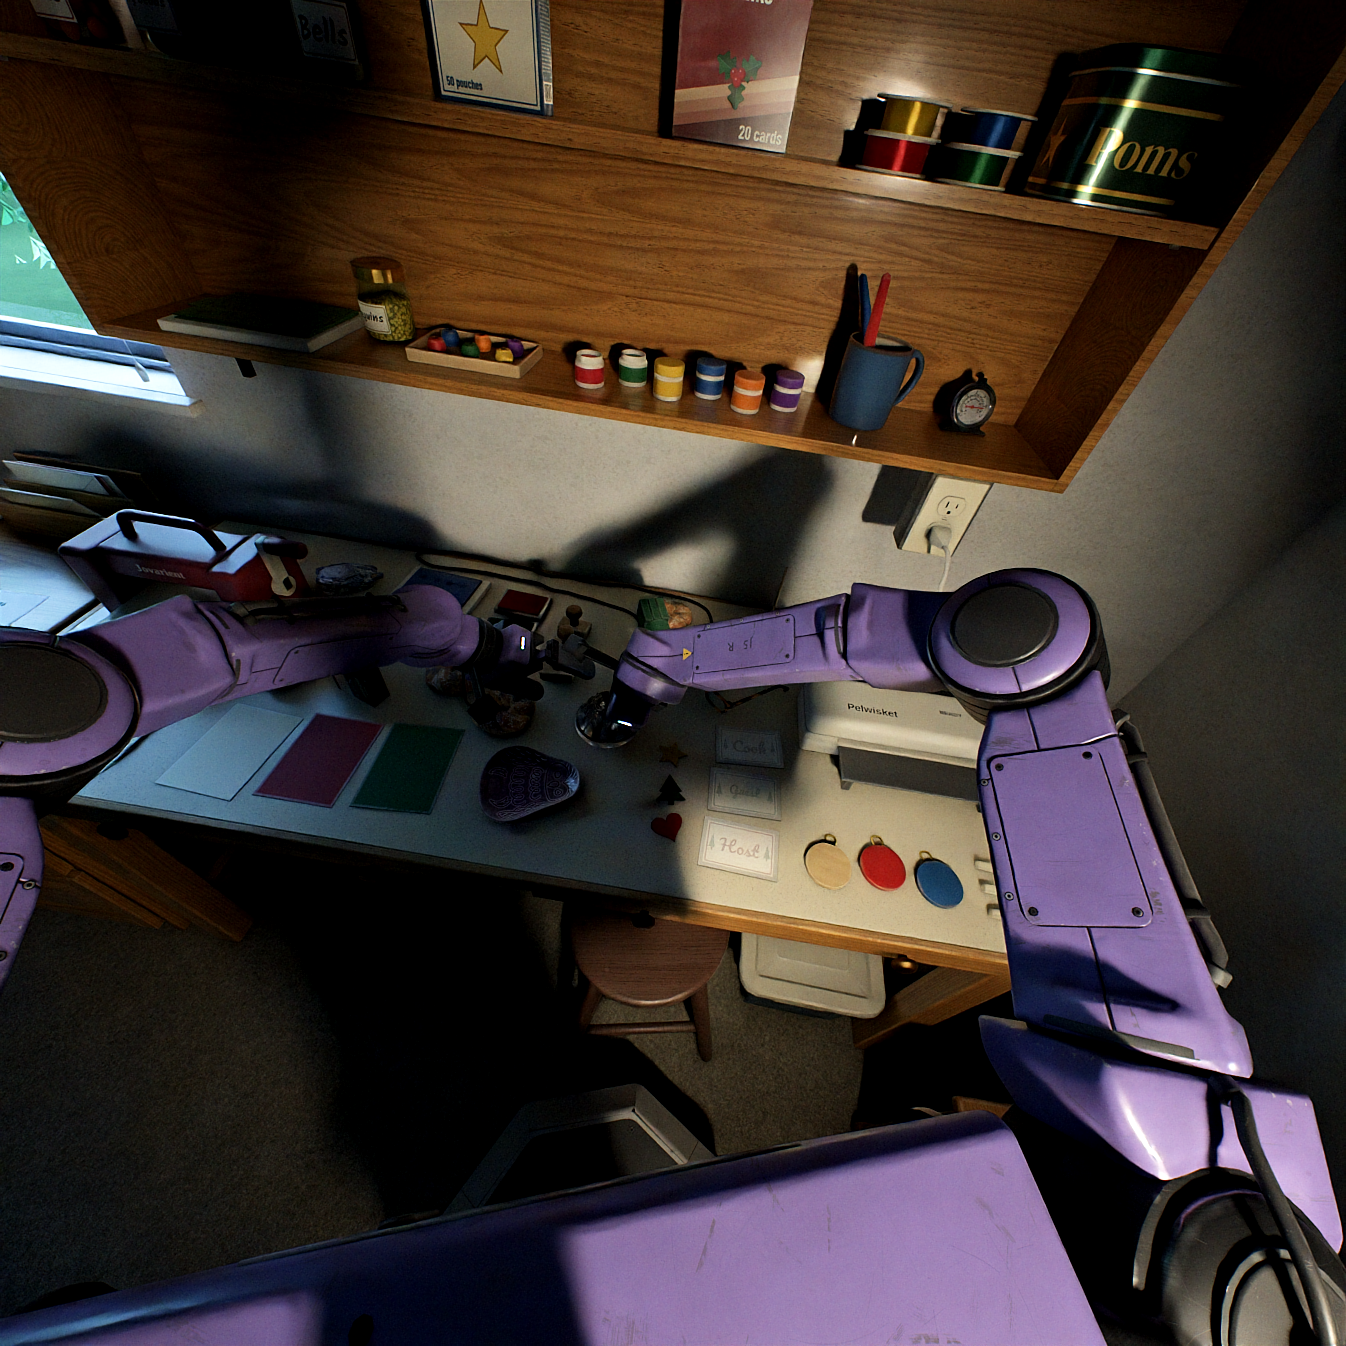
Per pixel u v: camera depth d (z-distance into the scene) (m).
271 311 0.712
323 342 0.689
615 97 0.594
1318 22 0.430
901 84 0.561
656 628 0.845
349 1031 1.139
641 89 0.587
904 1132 0.187
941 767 0.810
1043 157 0.541
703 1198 0.167
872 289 0.687
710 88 0.525
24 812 0.259
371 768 0.738
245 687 0.414
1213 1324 0.178
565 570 1.105
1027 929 0.269
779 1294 0.155
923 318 0.702
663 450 0.900
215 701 0.397
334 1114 1.047
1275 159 0.451
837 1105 1.145
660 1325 0.149
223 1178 0.972
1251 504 0.845
